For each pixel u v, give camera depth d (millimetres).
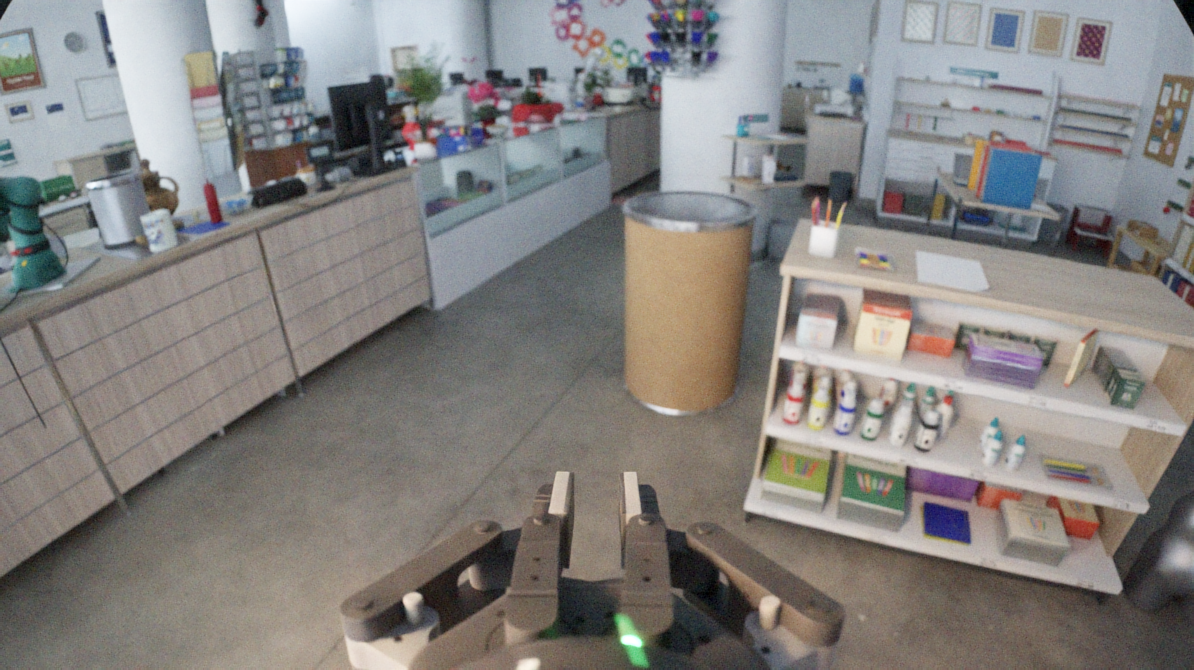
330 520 2034
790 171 7755
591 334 3354
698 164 4003
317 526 2004
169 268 2025
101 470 1874
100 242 2186
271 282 2503
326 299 2839
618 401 2730
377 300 3191
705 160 3967
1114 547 1555
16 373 1531
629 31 12722
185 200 4760
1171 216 3775
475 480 2244
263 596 1709
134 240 2112
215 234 2175
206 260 2173
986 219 5086
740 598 153
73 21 6876
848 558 1836
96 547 1838
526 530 176
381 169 3052
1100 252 4867
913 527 1786
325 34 13842
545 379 2918
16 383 1559
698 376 2526
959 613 1595
